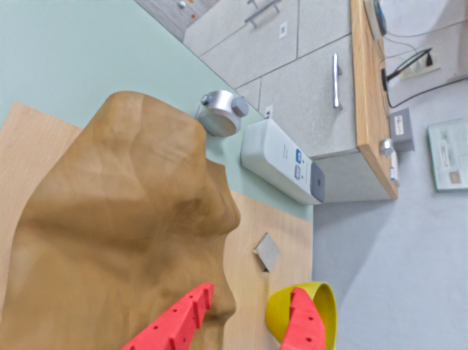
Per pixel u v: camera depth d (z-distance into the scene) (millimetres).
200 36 1161
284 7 802
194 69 263
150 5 1217
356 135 515
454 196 735
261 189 343
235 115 234
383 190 749
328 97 588
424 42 922
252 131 308
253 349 289
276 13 821
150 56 220
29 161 144
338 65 562
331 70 605
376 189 747
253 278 304
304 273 419
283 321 278
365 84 527
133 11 212
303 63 674
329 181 724
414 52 936
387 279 784
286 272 371
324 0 691
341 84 574
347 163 582
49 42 160
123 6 205
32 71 151
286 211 395
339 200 924
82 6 179
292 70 694
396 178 755
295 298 99
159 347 78
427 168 800
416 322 709
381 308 773
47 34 159
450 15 890
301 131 611
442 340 664
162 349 77
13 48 145
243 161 305
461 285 671
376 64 729
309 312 90
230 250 276
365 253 847
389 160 729
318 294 333
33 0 155
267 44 804
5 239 132
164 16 1280
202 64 274
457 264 688
